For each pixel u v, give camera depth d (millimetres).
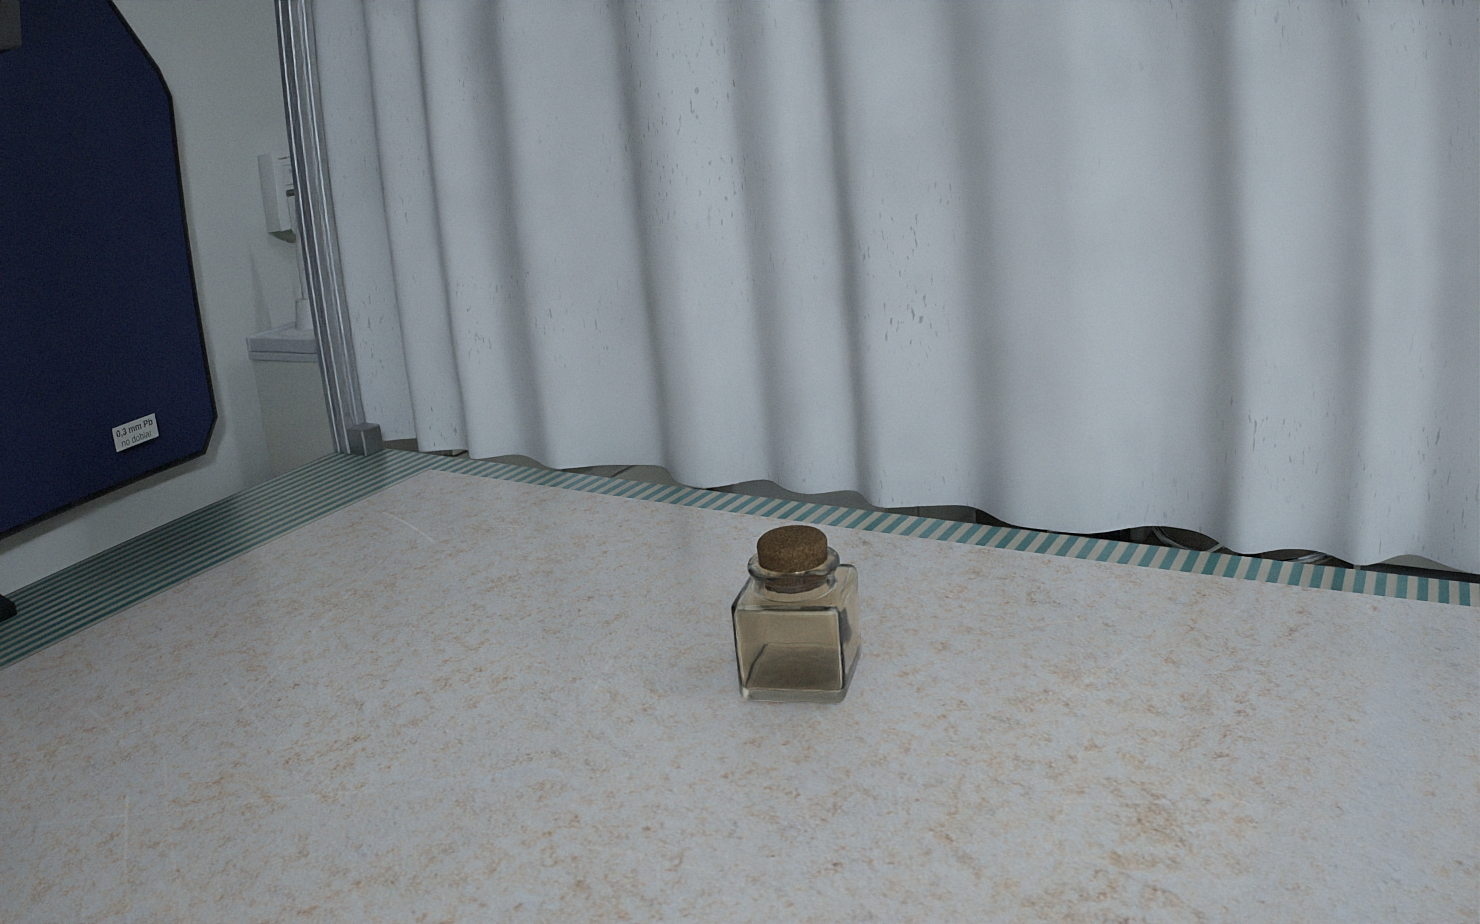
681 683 645
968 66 753
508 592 792
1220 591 672
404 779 568
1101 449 773
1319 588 661
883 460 873
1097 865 449
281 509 1035
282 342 1434
